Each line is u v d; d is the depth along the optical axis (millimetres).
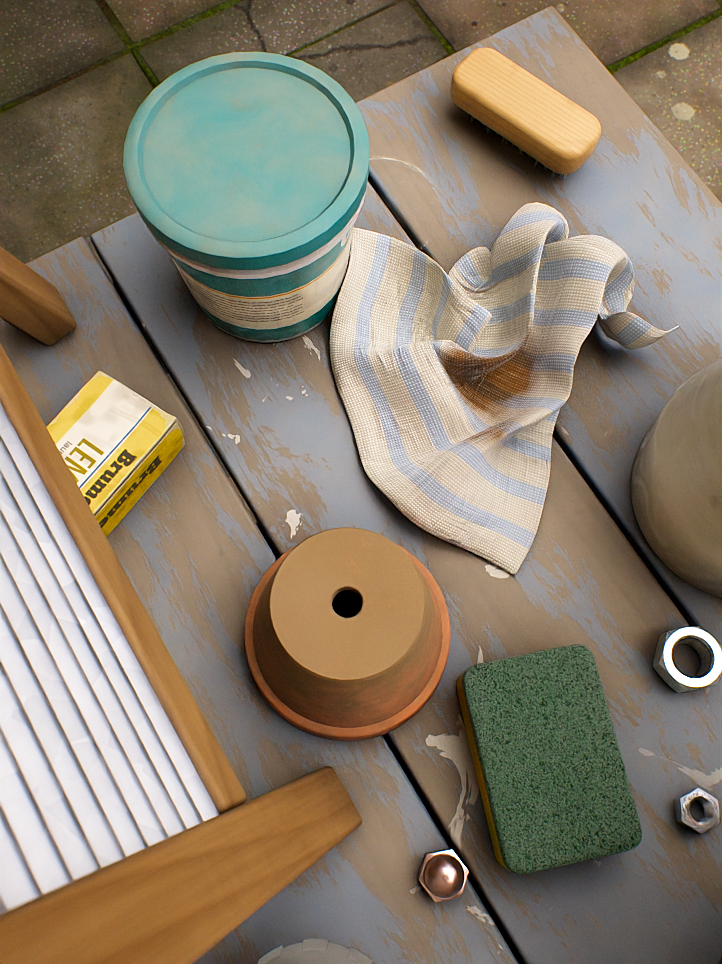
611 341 529
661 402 517
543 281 512
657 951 431
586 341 529
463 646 475
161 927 234
